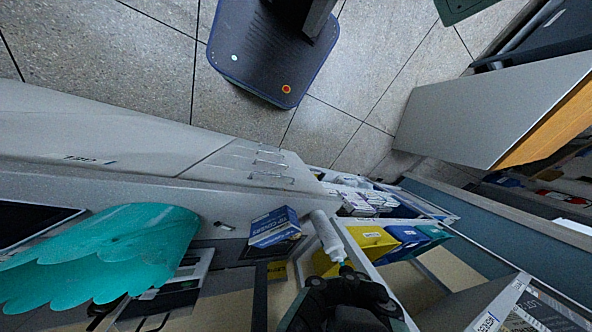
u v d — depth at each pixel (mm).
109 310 315
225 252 405
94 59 613
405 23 825
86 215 225
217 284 476
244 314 438
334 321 113
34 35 539
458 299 543
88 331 288
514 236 1012
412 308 638
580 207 1996
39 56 572
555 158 2278
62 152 250
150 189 226
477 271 1105
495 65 1030
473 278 1007
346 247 395
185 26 621
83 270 214
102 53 608
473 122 835
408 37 875
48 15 521
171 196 244
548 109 603
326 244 294
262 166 530
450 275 954
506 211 1067
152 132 491
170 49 651
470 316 320
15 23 514
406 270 860
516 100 672
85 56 601
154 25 597
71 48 579
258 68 600
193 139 568
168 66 684
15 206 181
